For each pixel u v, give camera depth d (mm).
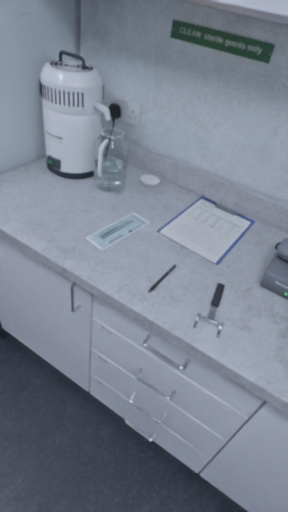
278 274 875
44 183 1161
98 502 1215
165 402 1072
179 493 1271
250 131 1057
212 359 728
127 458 1336
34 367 1569
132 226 1042
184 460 1241
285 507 1009
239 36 933
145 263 923
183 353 865
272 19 705
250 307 854
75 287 991
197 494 1277
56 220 1012
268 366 728
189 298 847
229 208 1188
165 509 1227
